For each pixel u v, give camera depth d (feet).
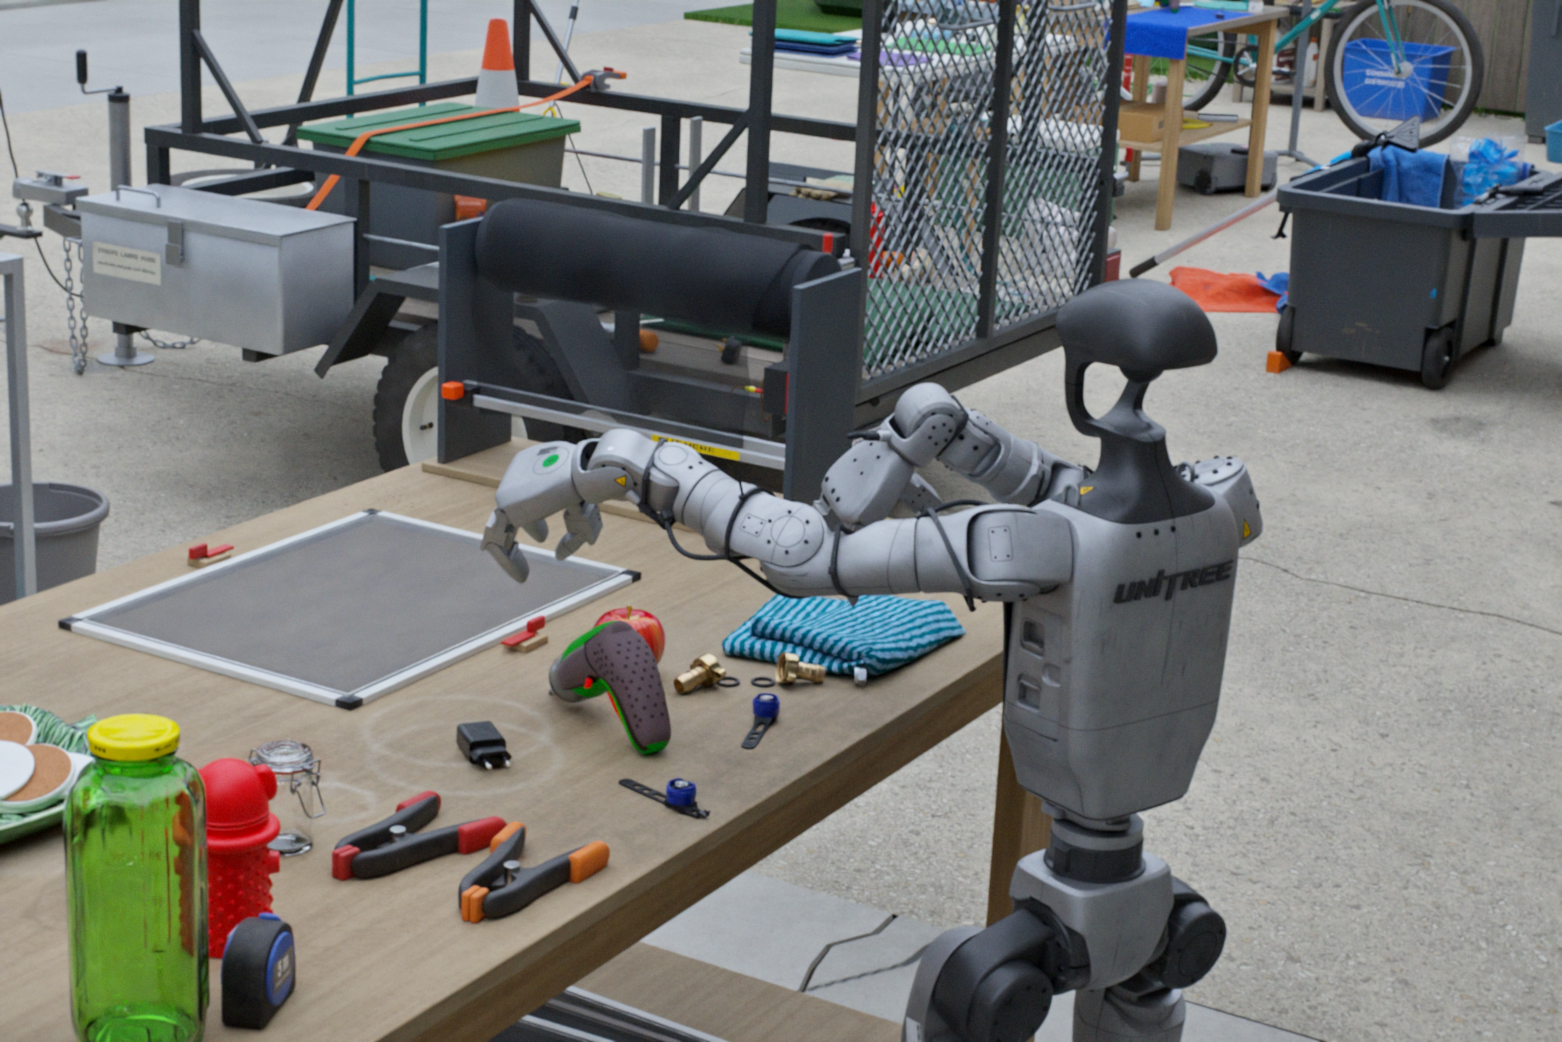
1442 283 24.378
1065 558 7.584
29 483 14.905
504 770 7.886
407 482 10.666
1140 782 7.938
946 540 7.556
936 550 7.562
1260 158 34.240
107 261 19.325
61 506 16.720
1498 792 15.486
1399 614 18.508
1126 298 7.589
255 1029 6.312
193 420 21.842
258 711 8.243
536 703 8.417
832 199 22.120
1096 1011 8.654
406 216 20.435
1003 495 8.502
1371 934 13.588
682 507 7.818
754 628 8.904
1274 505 20.936
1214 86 36.419
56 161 32.873
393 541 9.929
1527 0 41.843
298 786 7.163
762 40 17.099
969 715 9.362
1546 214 23.554
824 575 7.651
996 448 8.469
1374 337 24.808
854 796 8.678
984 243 18.969
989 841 14.480
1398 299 24.578
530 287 10.620
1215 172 34.183
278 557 9.687
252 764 7.257
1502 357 26.261
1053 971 8.081
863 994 12.698
